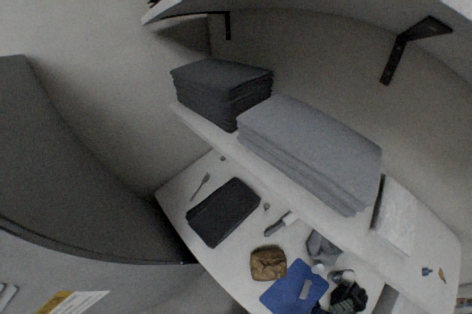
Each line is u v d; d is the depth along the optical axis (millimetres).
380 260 180
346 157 242
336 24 216
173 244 637
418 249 164
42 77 137
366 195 190
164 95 551
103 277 179
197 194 785
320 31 255
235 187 710
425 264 132
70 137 269
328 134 283
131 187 652
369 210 255
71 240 123
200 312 901
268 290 477
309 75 362
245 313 913
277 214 709
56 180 153
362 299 363
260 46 406
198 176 861
